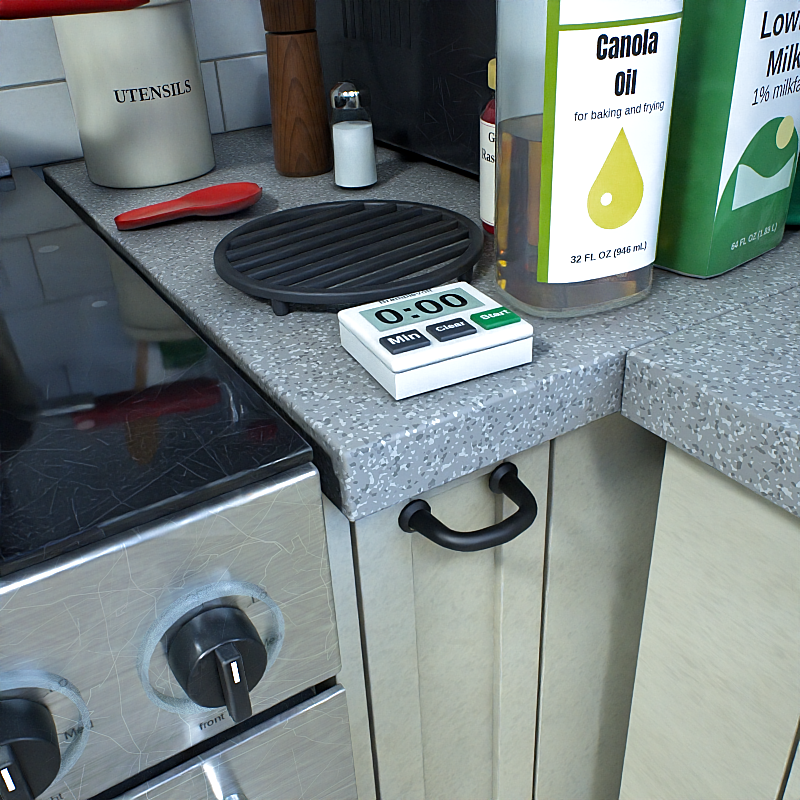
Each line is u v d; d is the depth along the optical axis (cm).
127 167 75.3
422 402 41.4
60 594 33.2
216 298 53.9
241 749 41.5
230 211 66.2
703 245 51.2
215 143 90.0
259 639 37.3
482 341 42.0
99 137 74.5
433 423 40.0
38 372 45.2
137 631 35.9
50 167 84.7
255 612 39.0
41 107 83.2
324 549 39.7
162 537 34.6
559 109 42.5
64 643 34.2
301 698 44.2
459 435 41.2
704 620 52.3
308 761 44.6
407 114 76.2
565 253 46.3
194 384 43.1
